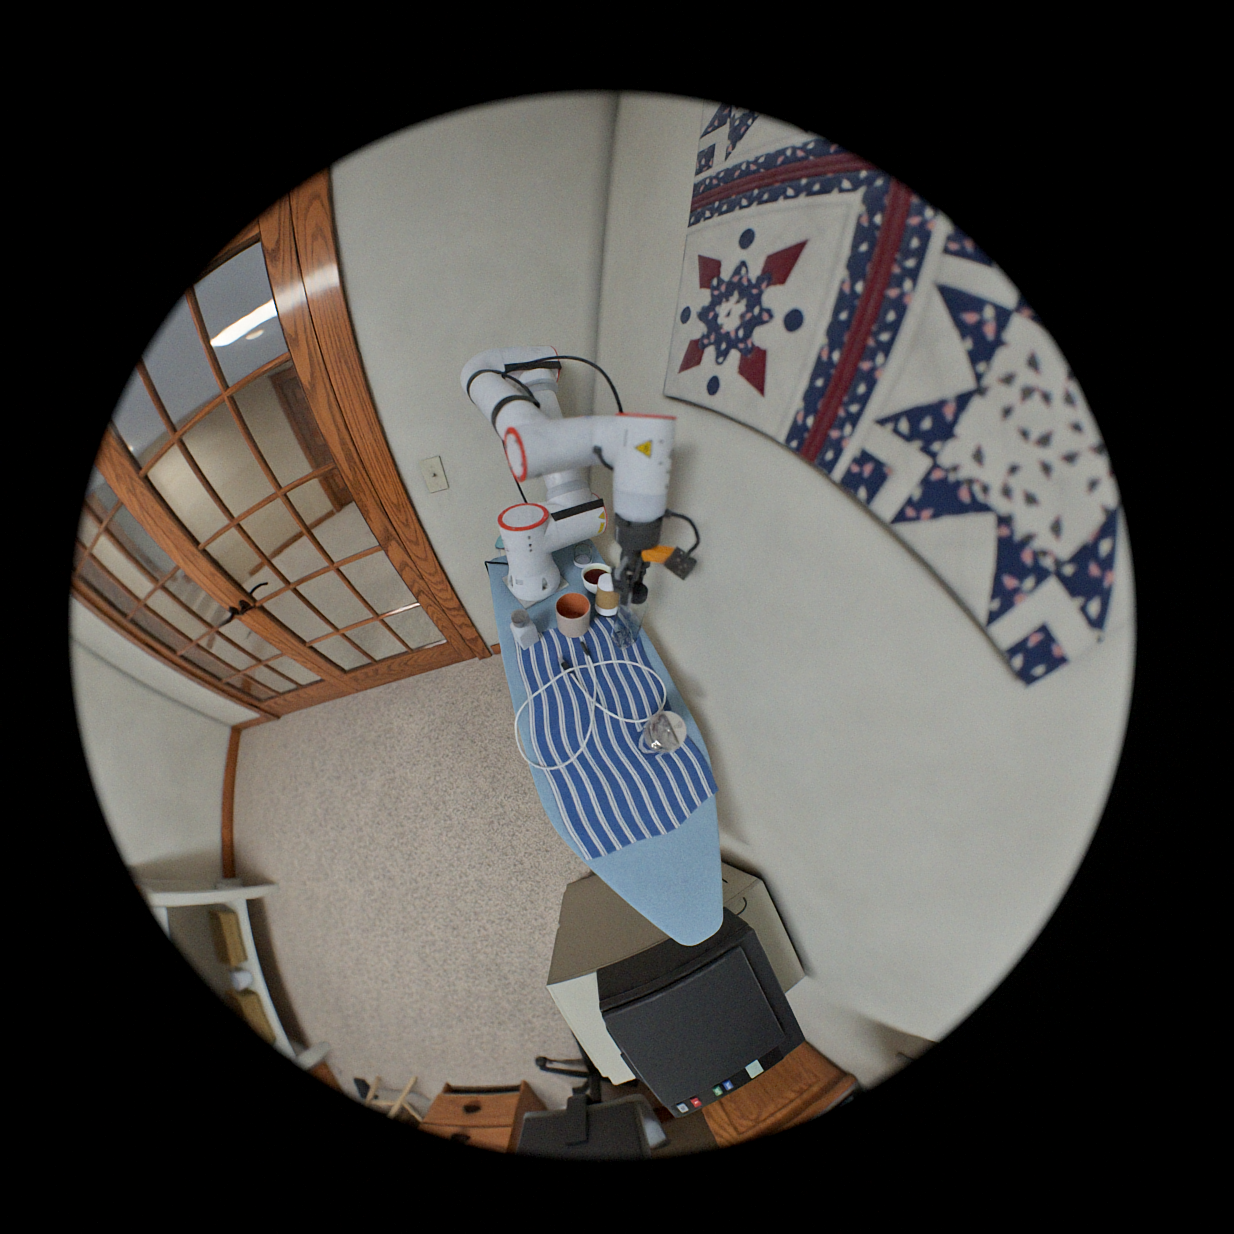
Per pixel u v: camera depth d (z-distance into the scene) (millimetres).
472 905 721
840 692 243
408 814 922
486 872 834
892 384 83
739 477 309
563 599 587
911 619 149
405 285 192
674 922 274
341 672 1035
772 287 109
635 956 295
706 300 179
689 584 511
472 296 280
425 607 1010
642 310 294
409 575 850
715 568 424
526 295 321
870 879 165
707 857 346
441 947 548
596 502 577
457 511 753
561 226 183
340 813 815
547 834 983
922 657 141
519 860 893
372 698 1243
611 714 501
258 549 421
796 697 316
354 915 506
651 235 159
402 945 495
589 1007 214
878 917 126
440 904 689
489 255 207
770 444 241
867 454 136
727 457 313
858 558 192
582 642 589
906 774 152
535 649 579
